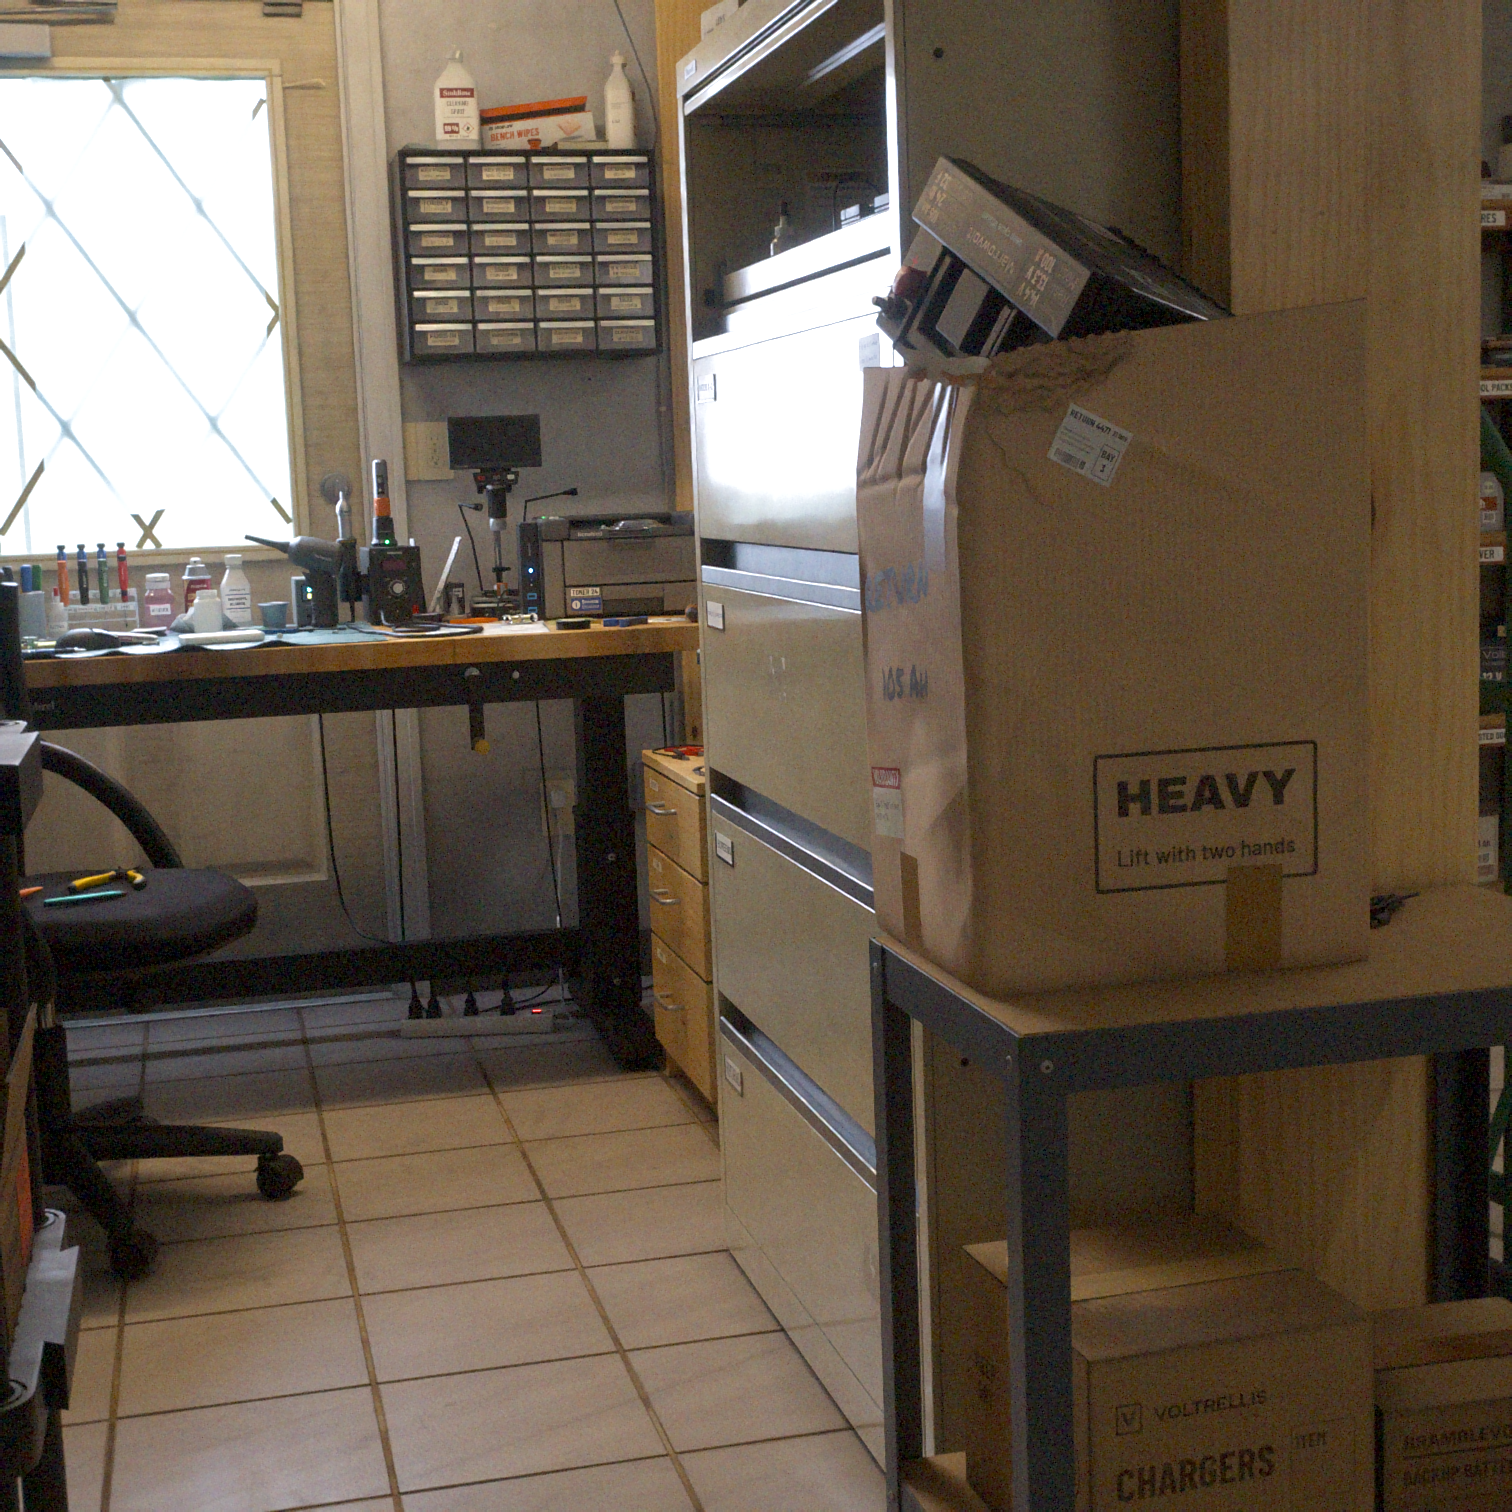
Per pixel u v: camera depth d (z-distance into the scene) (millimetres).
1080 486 1699
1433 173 2032
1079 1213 2189
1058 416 1687
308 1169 3516
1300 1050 1672
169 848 3481
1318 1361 1757
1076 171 2067
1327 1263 2129
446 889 4645
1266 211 1992
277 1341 2815
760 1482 2374
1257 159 1985
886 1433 2023
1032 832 1722
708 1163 3469
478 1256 3094
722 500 2786
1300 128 1991
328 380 4499
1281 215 1996
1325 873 1787
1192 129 2045
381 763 4594
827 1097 2616
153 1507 2369
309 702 3785
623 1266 3034
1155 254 2095
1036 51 2045
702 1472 2403
